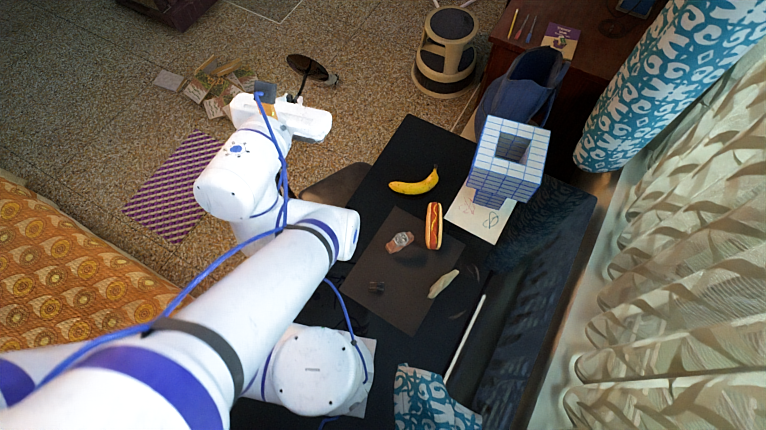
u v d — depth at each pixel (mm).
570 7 1479
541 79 1372
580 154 1140
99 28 2544
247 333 355
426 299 1040
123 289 1459
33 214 1593
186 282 1835
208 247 1906
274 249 500
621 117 956
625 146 1037
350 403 875
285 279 452
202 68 2232
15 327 1408
